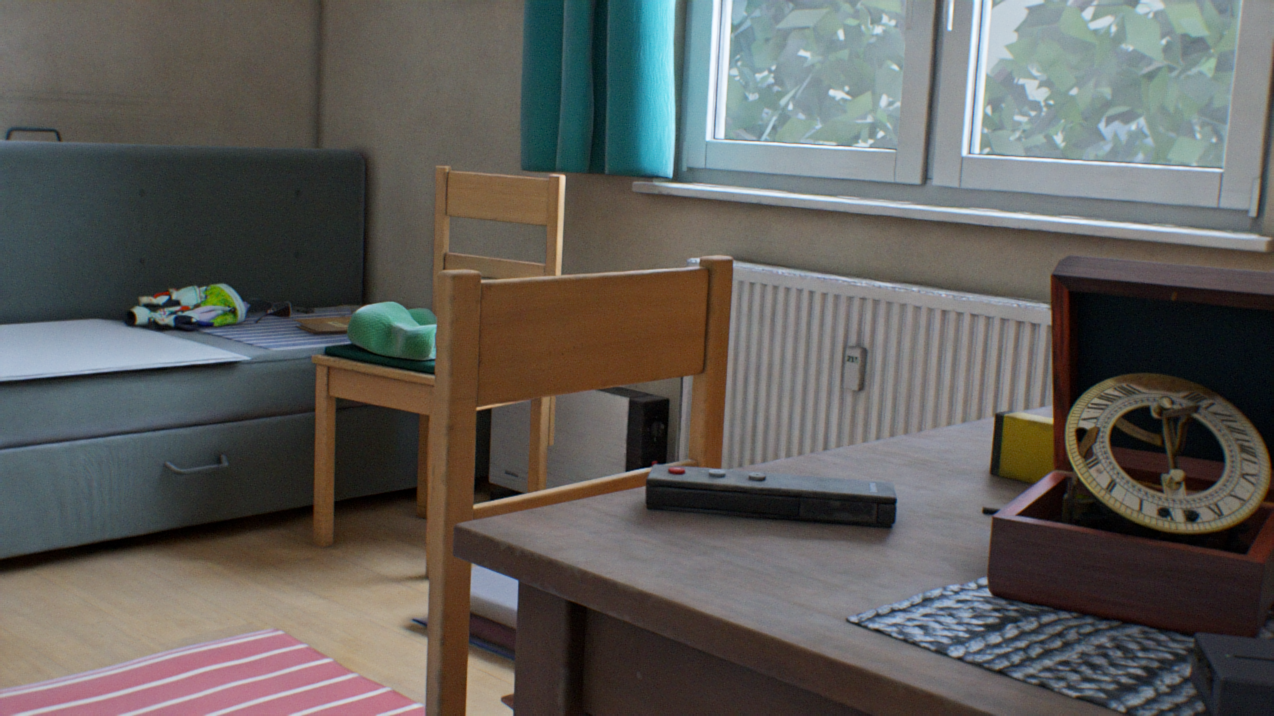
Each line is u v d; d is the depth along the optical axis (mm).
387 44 4396
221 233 4142
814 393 3204
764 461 3324
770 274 3264
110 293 3935
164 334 3696
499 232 4103
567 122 3582
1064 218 2934
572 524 975
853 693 743
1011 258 2996
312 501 3638
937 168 3175
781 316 3251
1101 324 929
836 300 3150
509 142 4045
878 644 775
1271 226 2629
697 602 828
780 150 3470
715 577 876
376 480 3767
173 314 3780
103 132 4183
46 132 4068
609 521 986
